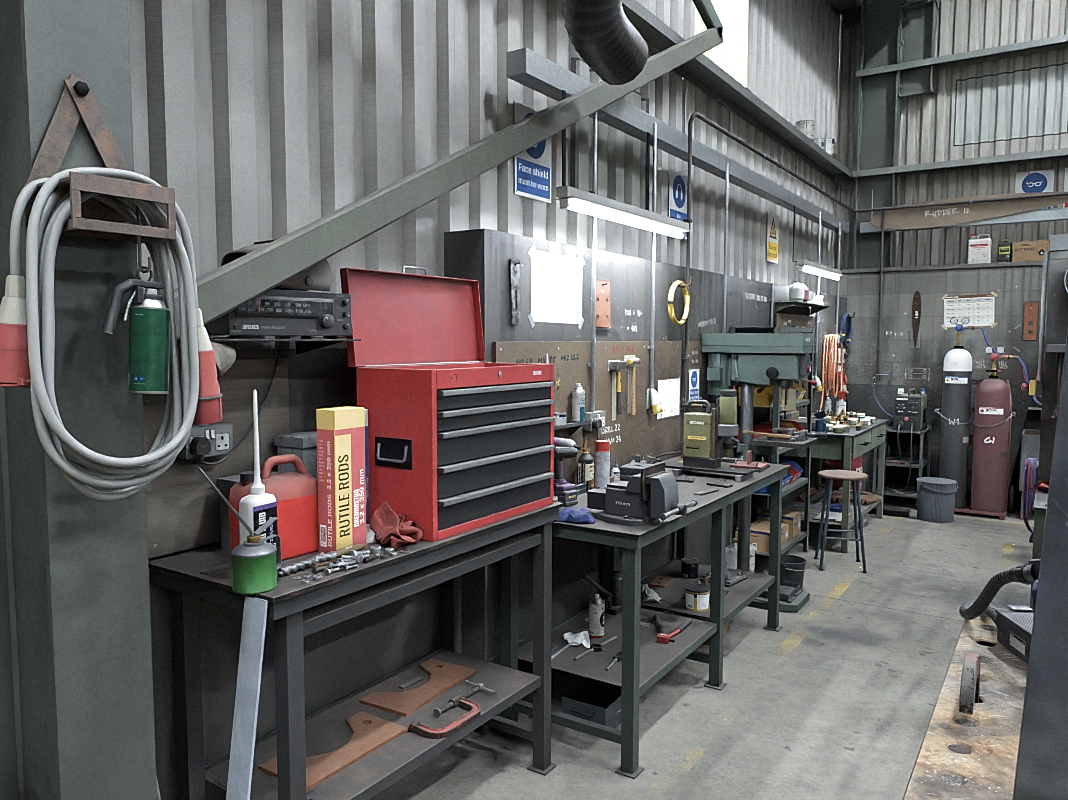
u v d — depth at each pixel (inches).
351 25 106.01
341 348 104.81
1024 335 286.67
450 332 113.20
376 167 111.04
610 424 153.82
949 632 169.54
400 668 117.17
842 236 326.68
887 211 308.61
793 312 257.03
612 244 170.25
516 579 124.71
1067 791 49.93
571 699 127.32
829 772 114.72
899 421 292.35
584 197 131.07
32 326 48.52
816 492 281.66
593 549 151.75
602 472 137.17
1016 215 285.92
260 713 96.56
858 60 319.07
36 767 64.77
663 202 189.85
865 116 315.38
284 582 76.22
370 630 111.63
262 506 77.83
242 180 93.16
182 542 86.01
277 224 98.75
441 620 124.61
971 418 285.66
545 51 147.66
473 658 120.01
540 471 109.65
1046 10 284.53
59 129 53.38
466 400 95.26
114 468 53.41
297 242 84.15
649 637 134.87
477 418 97.22
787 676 147.30
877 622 175.44
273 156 98.11
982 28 295.71
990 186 297.50
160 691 85.50
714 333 189.26
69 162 54.34
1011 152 292.34
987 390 275.82
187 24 86.58
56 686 55.16
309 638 102.45
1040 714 50.47
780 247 269.17
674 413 179.10
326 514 85.56
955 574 211.33
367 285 100.16
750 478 153.63
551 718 121.21
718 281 200.26
